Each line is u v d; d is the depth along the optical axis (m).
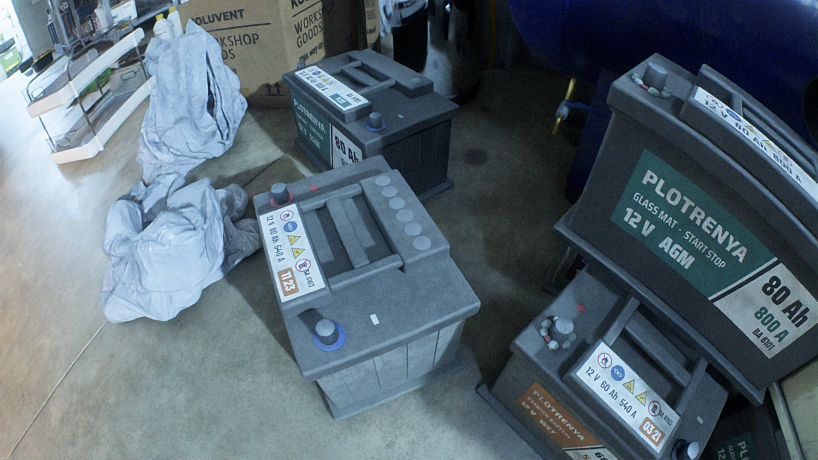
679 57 0.333
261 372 0.445
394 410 0.417
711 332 0.238
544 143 0.755
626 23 0.351
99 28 1.773
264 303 0.513
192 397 0.412
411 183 0.598
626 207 0.267
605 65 0.447
